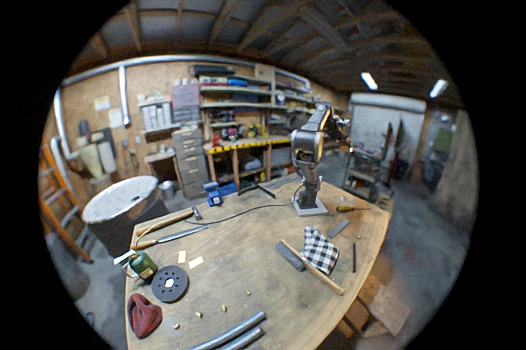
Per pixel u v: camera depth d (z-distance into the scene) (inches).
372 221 19.76
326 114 16.61
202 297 10.65
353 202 25.86
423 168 85.67
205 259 15.28
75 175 37.50
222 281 12.70
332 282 11.03
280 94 101.43
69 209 28.89
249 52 81.64
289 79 111.87
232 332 7.26
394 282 26.64
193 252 16.08
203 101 79.98
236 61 75.51
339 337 18.01
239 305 10.26
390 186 91.91
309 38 65.81
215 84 72.03
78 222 33.86
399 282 25.69
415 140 94.18
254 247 17.43
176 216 21.41
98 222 14.94
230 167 97.96
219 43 65.04
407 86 66.96
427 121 74.06
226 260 15.40
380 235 16.46
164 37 43.24
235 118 99.51
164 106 62.89
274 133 121.32
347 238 17.38
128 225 20.17
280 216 23.35
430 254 28.13
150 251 14.93
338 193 29.65
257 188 32.63
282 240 17.15
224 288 11.93
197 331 7.24
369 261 12.56
